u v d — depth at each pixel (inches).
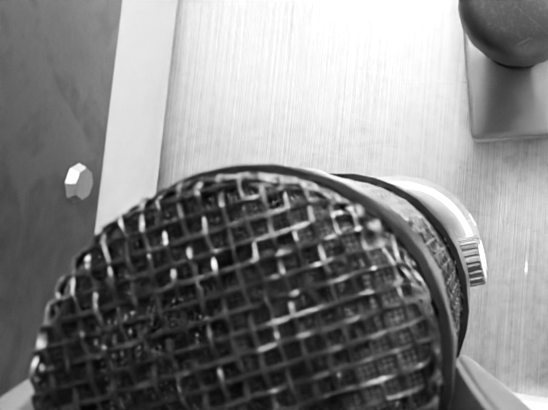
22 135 6.53
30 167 6.67
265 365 3.18
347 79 9.76
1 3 6.15
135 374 3.21
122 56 8.39
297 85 9.78
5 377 6.51
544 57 7.26
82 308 3.58
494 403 3.74
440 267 4.50
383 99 9.72
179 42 9.89
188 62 9.85
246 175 3.43
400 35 9.80
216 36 9.88
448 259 5.10
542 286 9.41
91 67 7.55
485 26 7.05
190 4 9.94
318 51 9.82
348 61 9.79
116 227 3.47
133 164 8.80
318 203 3.33
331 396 3.18
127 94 8.55
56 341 3.41
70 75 7.20
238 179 3.34
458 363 4.35
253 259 3.29
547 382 9.28
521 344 9.34
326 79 9.77
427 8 9.83
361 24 9.84
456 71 9.73
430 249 4.51
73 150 7.33
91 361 3.24
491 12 7.02
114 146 8.34
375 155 9.65
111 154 8.28
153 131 9.25
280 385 3.21
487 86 8.82
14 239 6.51
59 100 7.04
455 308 4.65
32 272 6.80
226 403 3.16
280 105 9.76
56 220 7.12
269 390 3.17
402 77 9.74
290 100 9.76
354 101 9.73
